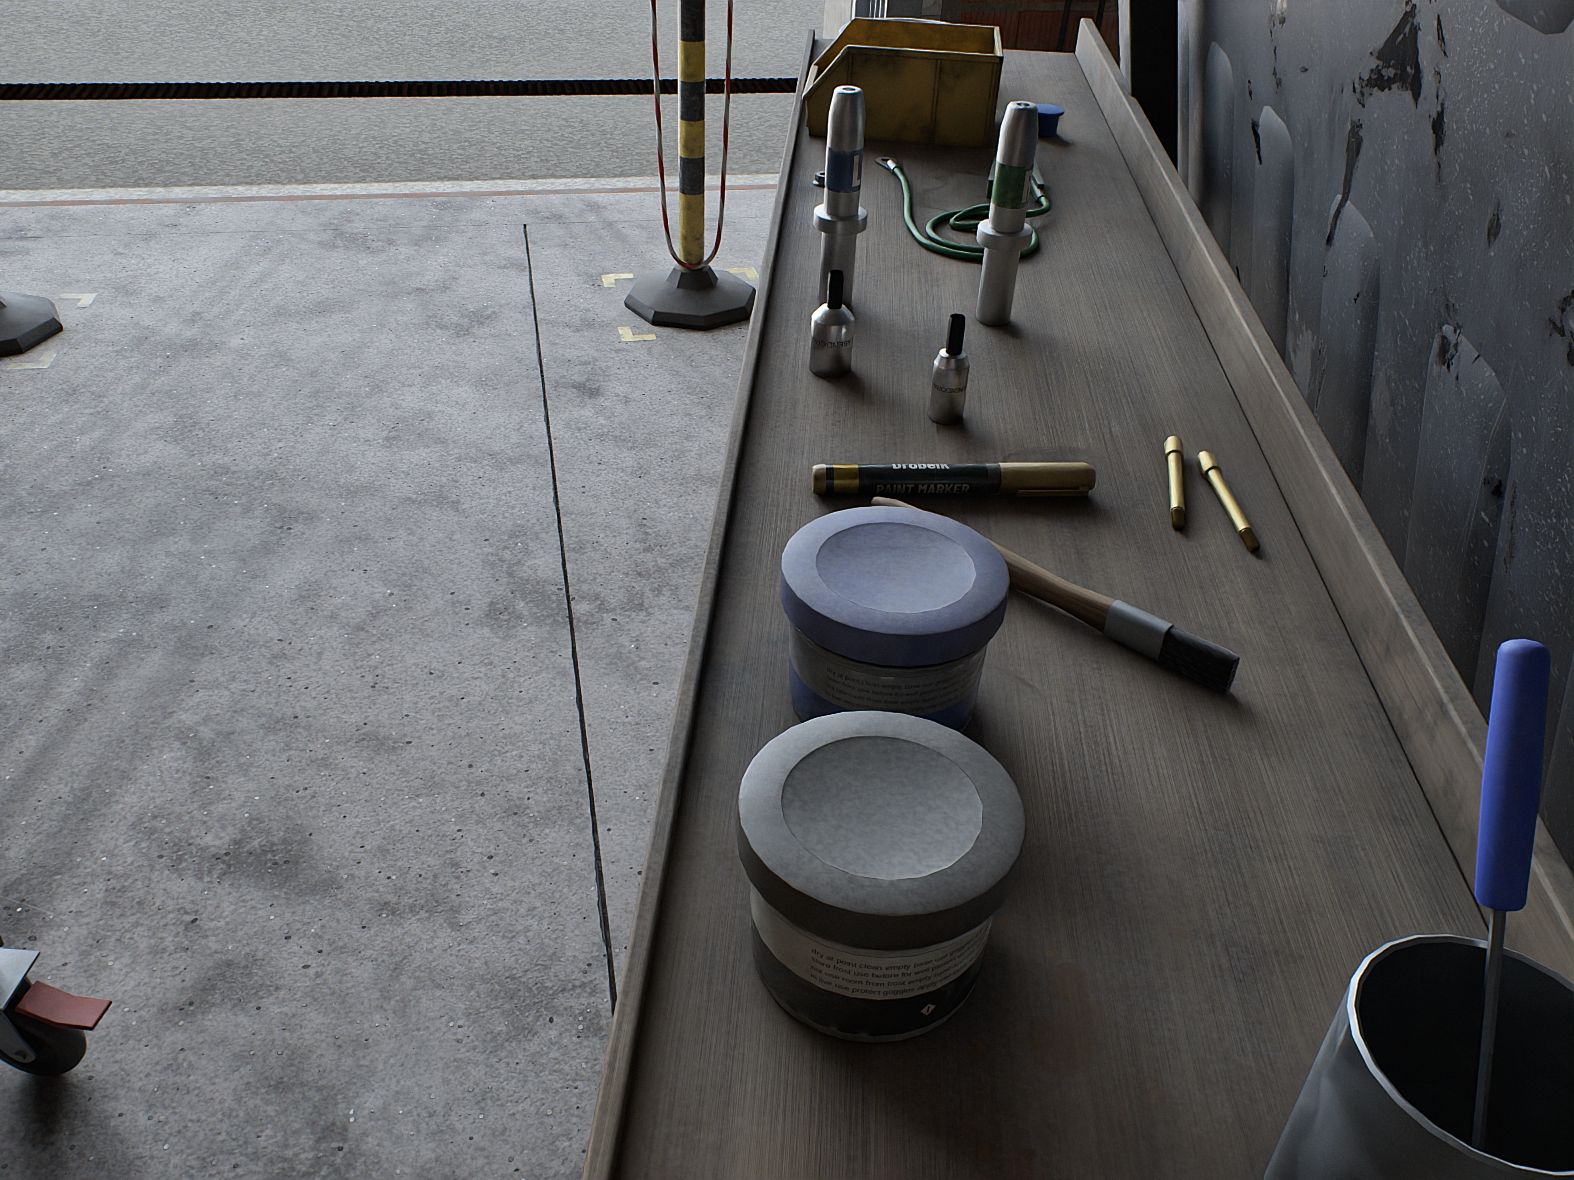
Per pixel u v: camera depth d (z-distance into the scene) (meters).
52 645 1.884
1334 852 0.471
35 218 3.185
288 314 2.812
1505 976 0.331
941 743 0.411
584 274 3.057
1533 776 0.315
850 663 0.470
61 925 1.486
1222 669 0.534
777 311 0.832
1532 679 0.313
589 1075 1.359
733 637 0.557
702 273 2.883
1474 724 0.477
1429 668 0.504
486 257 3.114
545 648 1.927
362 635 1.933
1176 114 1.152
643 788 1.701
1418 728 0.508
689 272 2.875
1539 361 0.526
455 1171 1.269
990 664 0.550
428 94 4.212
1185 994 0.418
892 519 0.516
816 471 0.646
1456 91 0.581
